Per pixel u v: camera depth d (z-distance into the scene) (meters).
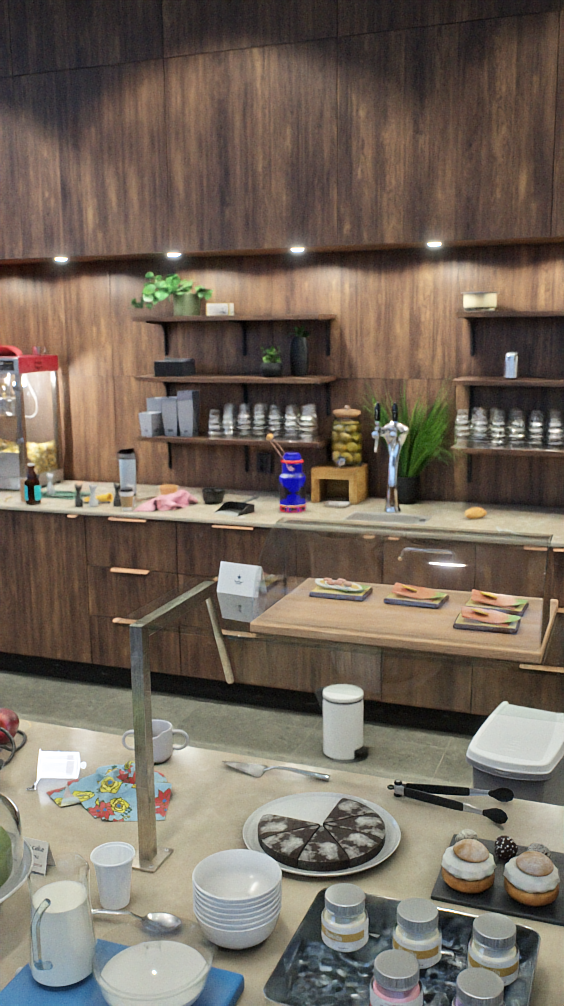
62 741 2.106
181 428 4.947
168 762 2.000
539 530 4.067
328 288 4.777
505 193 4.058
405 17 4.074
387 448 4.748
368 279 4.697
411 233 4.227
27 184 4.865
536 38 3.908
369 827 1.678
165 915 1.467
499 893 1.517
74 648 4.817
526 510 4.497
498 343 4.532
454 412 4.664
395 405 4.277
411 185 4.190
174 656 4.615
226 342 5.024
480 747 2.754
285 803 1.804
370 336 4.745
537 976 1.335
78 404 5.412
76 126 4.710
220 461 5.160
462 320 4.572
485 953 1.273
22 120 4.810
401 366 4.716
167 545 4.518
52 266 5.312
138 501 4.841
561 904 1.487
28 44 4.723
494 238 4.106
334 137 4.272
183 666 4.607
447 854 1.540
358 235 4.312
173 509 4.621
